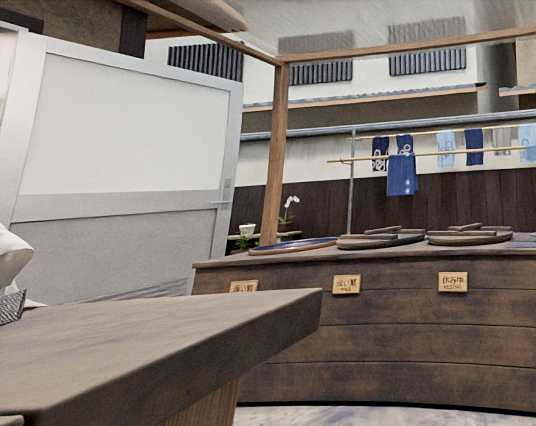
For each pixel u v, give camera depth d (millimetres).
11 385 207
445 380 1592
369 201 4251
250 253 2031
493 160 4006
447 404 1615
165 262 2597
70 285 2277
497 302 1593
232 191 2935
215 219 2838
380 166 4120
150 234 2548
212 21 3244
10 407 184
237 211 4601
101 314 327
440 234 1917
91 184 2370
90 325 298
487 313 1596
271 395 1752
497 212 3890
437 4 2935
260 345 272
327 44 3573
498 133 3865
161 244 2587
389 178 3682
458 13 3056
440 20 3167
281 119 3658
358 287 1738
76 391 190
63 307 371
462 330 1608
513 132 4008
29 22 2298
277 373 1763
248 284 1864
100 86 2449
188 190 2715
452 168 4099
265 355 276
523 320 1559
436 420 1520
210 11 3122
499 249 1618
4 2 2233
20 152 2178
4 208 2122
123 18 2680
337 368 1705
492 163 4002
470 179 4020
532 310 1557
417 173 4185
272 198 3504
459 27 3264
